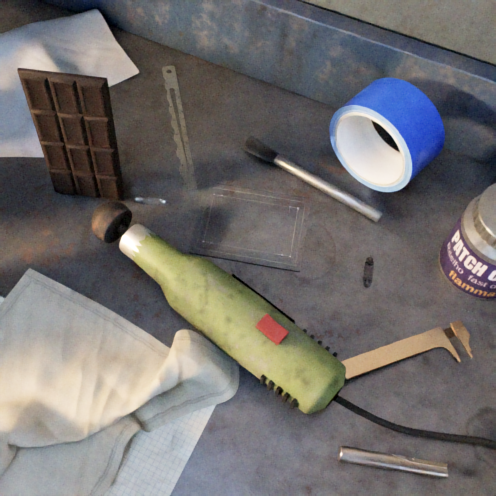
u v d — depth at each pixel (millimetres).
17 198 699
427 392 602
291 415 595
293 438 587
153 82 762
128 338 627
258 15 686
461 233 598
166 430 590
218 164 712
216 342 591
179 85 760
